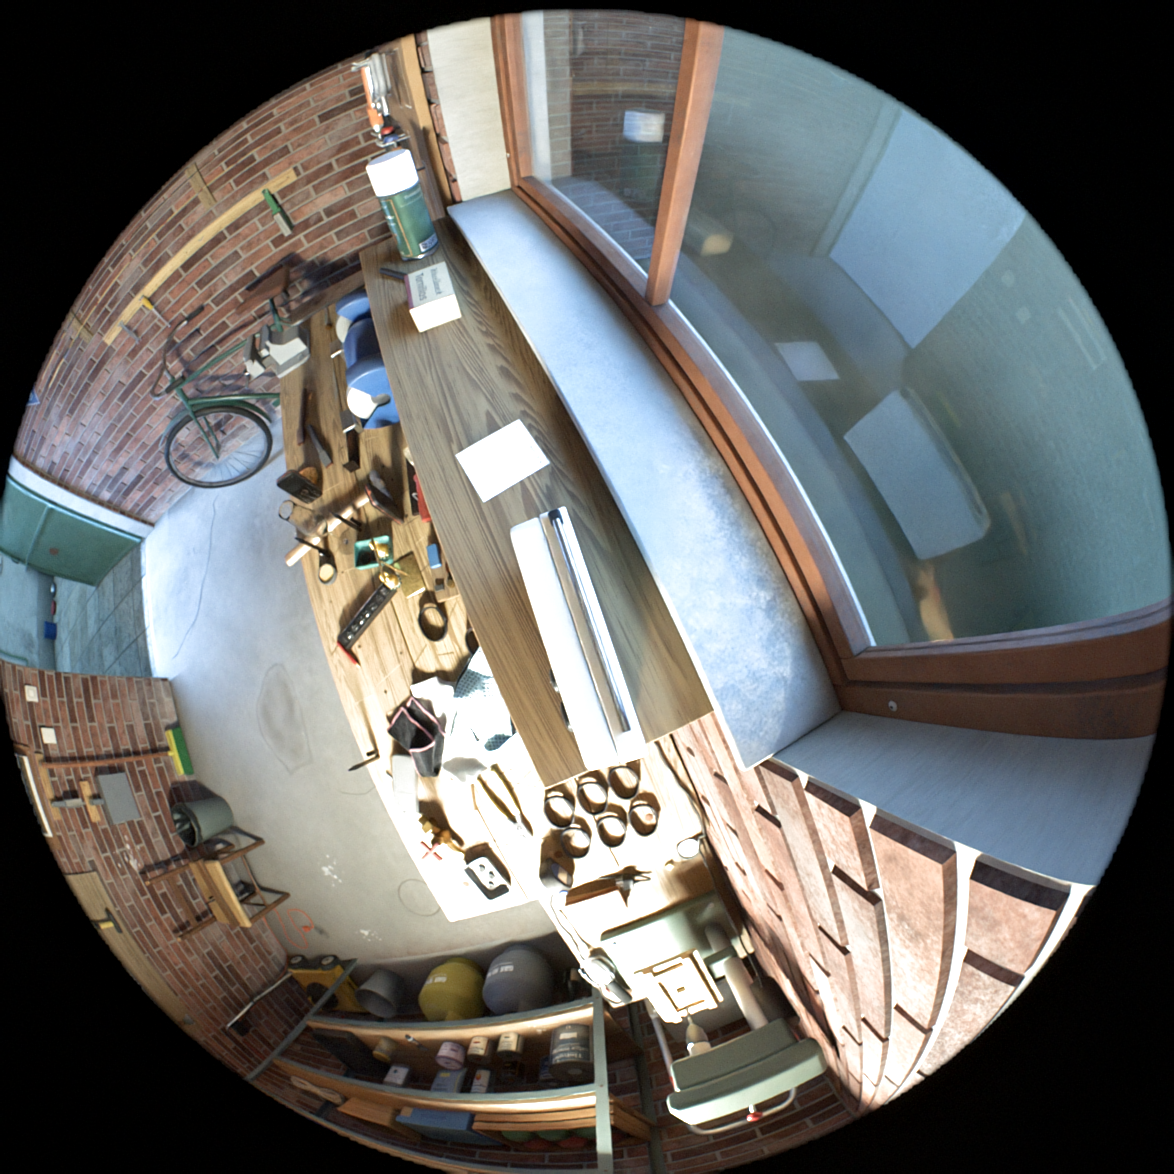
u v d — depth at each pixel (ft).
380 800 5.025
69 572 4.255
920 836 0.384
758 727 0.923
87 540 4.193
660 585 0.983
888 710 0.732
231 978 2.692
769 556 0.990
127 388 2.862
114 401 2.788
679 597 0.973
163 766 4.249
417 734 2.371
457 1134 0.981
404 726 2.399
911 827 0.407
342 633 2.459
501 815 2.308
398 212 1.019
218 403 3.989
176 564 5.580
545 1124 1.190
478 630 1.058
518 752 2.370
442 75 0.473
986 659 0.438
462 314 1.233
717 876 2.748
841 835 0.598
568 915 2.698
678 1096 0.879
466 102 0.691
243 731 5.124
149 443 4.130
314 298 3.688
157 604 5.449
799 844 0.850
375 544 2.227
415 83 0.505
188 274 2.256
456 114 0.746
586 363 1.079
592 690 0.742
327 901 4.688
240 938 3.646
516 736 2.385
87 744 2.527
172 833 3.688
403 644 2.521
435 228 1.348
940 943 0.288
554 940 4.694
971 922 0.228
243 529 5.670
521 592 1.073
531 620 1.062
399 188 0.904
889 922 0.449
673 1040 2.739
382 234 3.804
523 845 2.322
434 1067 2.480
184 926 2.607
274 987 3.281
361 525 2.647
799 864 0.891
